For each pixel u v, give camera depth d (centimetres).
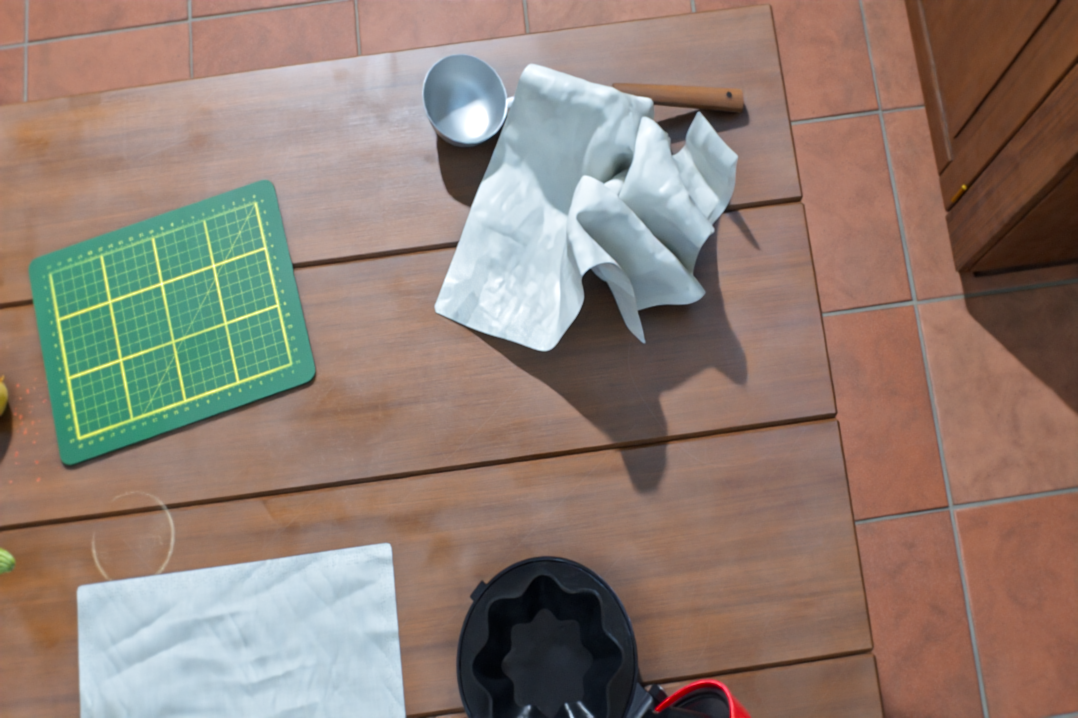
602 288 98.1
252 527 93.8
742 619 91.9
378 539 93.6
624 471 94.6
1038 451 175.5
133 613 92.2
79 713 90.6
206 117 101.9
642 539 93.4
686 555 93.1
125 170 100.8
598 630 86.3
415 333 97.4
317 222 99.6
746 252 98.7
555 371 96.5
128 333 97.2
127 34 192.3
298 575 92.9
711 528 93.5
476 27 192.0
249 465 95.0
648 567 92.9
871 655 91.3
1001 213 155.8
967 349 179.2
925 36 176.8
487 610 86.0
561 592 86.7
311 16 192.7
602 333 97.2
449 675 91.1
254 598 92.5
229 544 93.5
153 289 98.0
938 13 170.7
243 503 94.3
